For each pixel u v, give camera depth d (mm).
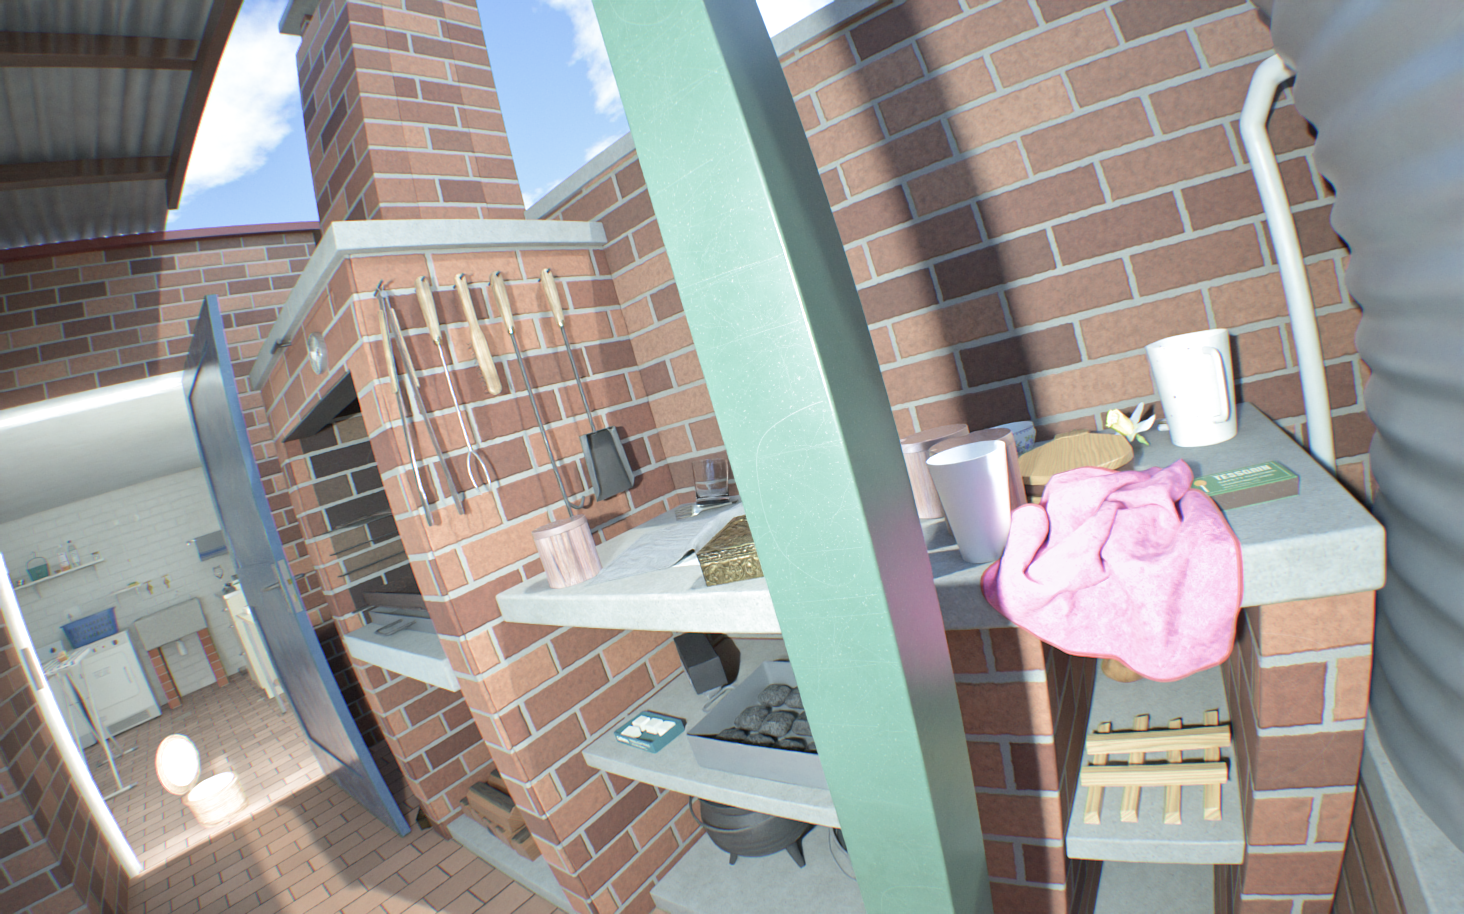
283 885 1490
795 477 327
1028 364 1012
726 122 294
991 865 654
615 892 1171
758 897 1146
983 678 606
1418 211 289
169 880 1516
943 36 923
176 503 4629
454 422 1117
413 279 1082
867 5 966
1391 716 429
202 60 1026
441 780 1715
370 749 2521
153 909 1338
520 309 1283
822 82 1079
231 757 2684
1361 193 363
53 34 789
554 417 1315
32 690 1429
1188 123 742
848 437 310
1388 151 308
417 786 1651
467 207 1498
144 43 975
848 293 345
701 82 295
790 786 905
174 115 1364
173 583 4480
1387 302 368
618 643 1341
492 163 1580
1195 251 795
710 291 328
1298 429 757
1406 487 390
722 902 1156
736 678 1364
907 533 351
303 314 1170
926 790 328
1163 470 516
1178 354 663
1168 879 812
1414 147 278
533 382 1284
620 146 1387
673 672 1456
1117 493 525
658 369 1518
